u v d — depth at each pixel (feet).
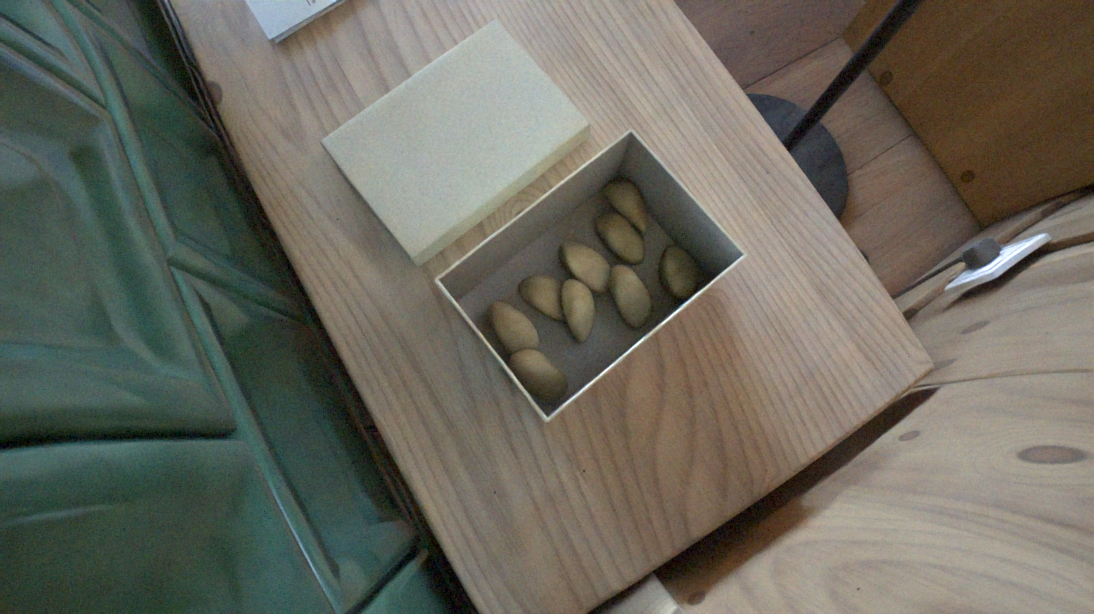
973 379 1.328
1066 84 2.343
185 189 1.382
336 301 1.422
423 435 1.355
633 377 1.386
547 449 1.350
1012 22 2.378
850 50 3.261
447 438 1.354
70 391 0.578
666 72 1.562
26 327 0.633
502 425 1.361
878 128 3.154
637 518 1.318
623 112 1.535
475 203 1.399
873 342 1.408
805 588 0.929
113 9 1.527
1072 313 1.321
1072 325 1.257
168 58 1.746
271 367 1.332
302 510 0.974
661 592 1.199
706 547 1.398
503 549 1.302
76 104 0.930
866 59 1.985
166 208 1.094
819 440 1.357
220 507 0.783
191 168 1.507
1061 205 2.541
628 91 1.549
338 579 0.949
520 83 1.470
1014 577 0.675
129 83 1.297
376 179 1.412
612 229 1.381
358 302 1.422
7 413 0.504
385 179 1.412
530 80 1.471
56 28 1.038
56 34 1.022
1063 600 0.632
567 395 1.370
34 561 0.492
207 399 0.868
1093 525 0.706
